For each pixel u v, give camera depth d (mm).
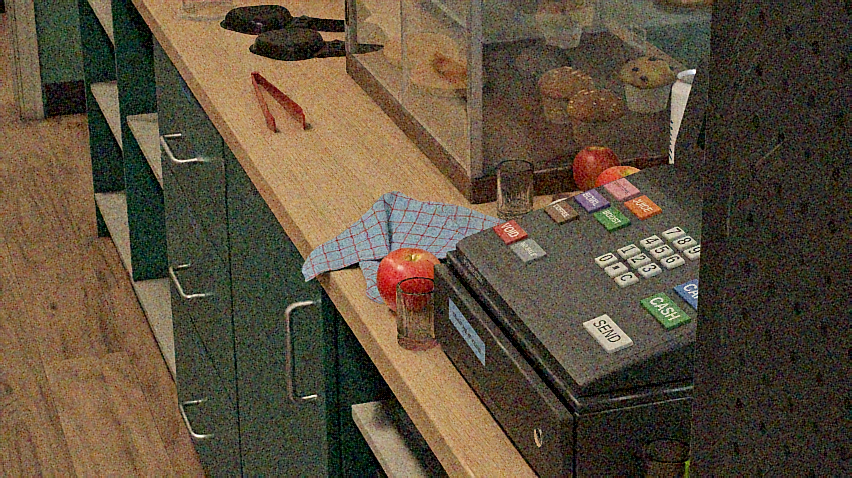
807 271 1018
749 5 1043
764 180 1053
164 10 3179
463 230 2245
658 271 1739
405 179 2420
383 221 2196
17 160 5145
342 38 3012
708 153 1119
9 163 5124
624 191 1898
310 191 2385
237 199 2700
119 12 3853
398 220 2223
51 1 5367
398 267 2006
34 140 5295
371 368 2306
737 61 1068
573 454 1632
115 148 4555
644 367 1623
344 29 3046
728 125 1088
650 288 1721
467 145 2314
